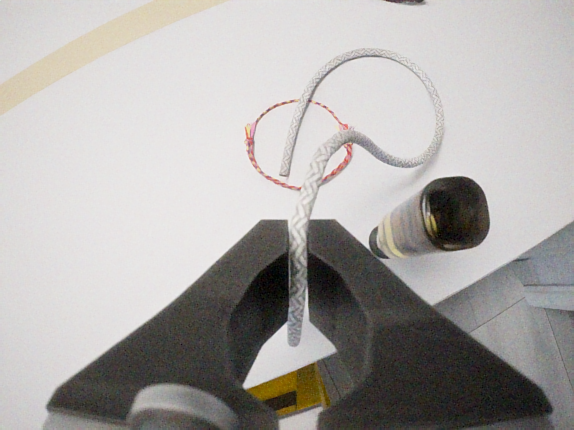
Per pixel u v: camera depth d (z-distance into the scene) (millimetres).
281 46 262
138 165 250
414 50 259
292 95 255
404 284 90
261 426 55
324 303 105
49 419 53
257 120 250
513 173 241
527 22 262
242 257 103
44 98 263
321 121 251
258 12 268
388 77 255
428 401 58
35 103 263
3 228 246
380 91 253
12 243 244
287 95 255
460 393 58
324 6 267
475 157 243
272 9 268
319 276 104
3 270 240
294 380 745
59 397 57
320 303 107
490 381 60
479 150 244
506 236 233
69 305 235
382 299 85
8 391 224
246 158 248
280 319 112
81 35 272
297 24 265
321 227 118
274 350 227
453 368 64
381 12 265
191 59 263
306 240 118
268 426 55
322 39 262
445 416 54
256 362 226
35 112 262
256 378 224
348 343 93
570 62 255
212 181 246
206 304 84
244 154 249
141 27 270
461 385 60
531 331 878
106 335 231
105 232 243
